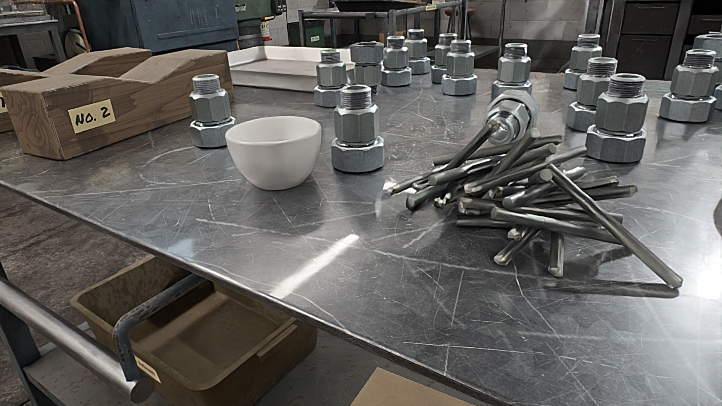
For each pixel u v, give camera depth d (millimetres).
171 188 507
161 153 613
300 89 900
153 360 948
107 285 1212
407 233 397
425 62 1003
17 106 597
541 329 285
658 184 462
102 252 2097
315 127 502
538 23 5292
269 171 462
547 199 372
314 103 819
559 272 330
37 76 753
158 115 717
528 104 569
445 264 353
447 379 258
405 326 293
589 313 296
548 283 326
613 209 420
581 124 614
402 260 360
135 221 439
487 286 326
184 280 409
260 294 331
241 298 1348
